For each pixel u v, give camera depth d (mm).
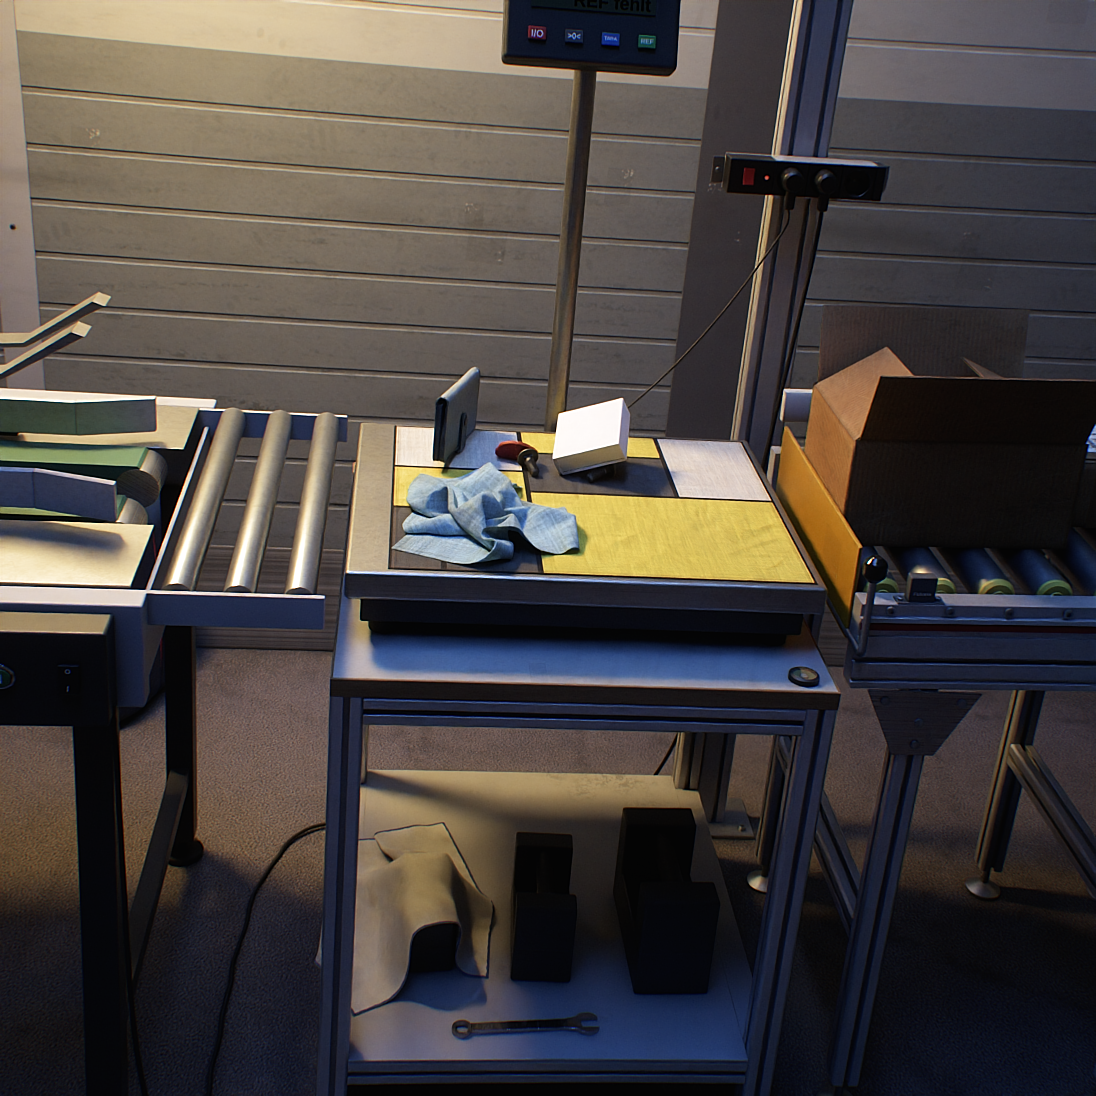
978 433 1892
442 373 3013
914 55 2833
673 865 2155
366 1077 1993
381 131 2806
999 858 2637
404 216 2875
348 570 1778
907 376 1817
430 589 1792
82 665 1643
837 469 1963
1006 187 2954
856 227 2960
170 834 2335
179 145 2788
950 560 1990
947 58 2841
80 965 2334
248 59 2736
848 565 1886
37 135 2762
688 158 2875
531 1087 2177
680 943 2099
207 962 2357
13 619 1644
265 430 2197
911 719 1905
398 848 2332
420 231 2891
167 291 2898
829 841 2239
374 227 2881
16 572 1720
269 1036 2227
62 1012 2245
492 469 2000
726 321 3015
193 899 2487
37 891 2481
